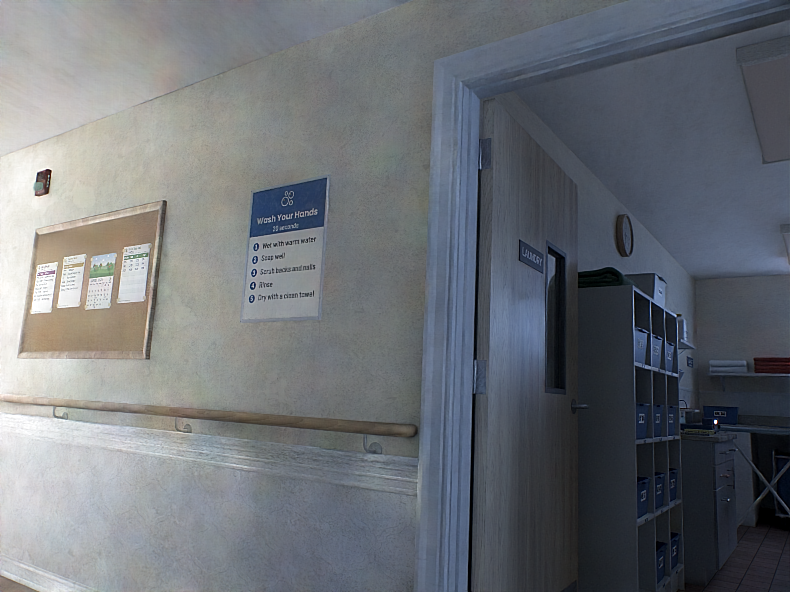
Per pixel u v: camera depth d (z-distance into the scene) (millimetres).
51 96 3203
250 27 2512
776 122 2963
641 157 3621
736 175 3826
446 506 1880
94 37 2639
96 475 2926
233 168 2724
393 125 2250
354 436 2126
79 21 2527
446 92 2120
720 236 5159
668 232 5115
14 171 3951
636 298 3212
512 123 2312
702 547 3688
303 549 2168
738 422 6432
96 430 2959
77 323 3217
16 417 3384
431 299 2015
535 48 1954
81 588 2840
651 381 3172
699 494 3741
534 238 2454
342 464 2126
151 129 3140
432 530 1887
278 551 2230
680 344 5174
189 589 2454
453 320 1974
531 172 2461
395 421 2043
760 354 6437
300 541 2181
